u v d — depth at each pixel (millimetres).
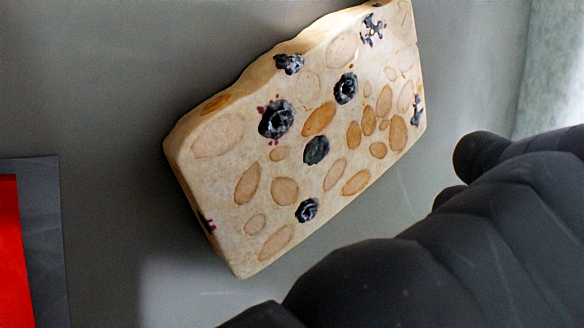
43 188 113
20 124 108
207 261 143
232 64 130
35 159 110
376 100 139
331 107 131
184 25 121
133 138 122
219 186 119
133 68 118
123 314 134
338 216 168
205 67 127
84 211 120
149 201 128
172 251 136
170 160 120
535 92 221
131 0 114
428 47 170
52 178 113
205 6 123
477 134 89
